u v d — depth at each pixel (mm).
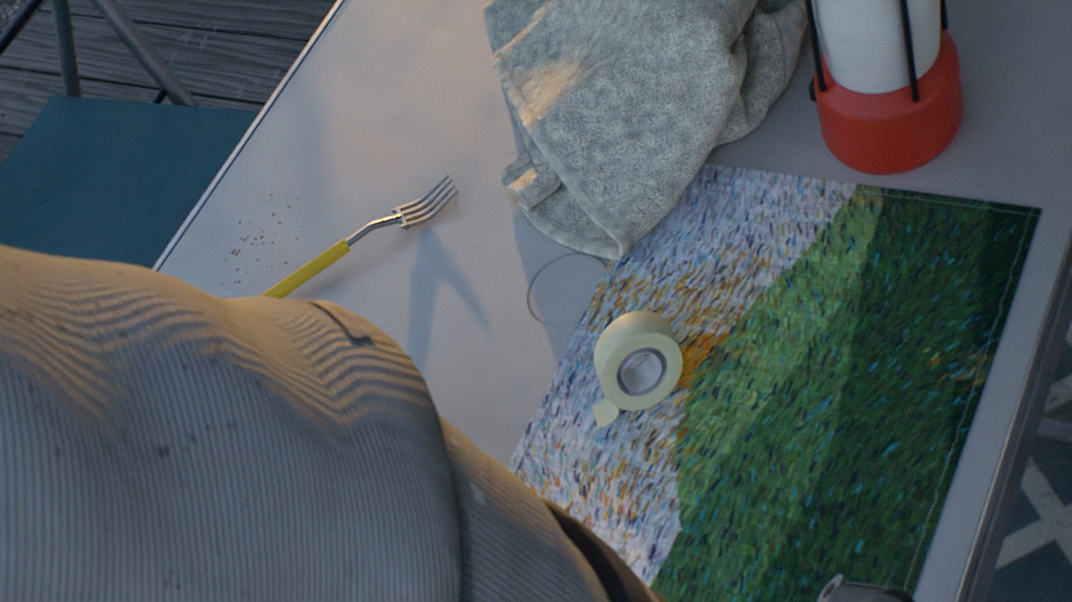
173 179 1900
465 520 253
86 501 191
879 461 989
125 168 1946
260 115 1428
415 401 247
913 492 968
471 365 1153
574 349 1129
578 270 1180
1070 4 1193
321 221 1309
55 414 193
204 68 2890
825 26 1100
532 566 264
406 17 1455
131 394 207
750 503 1000
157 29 3025
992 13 1213
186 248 1343
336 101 1407
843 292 1084
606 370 1049
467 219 1254
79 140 2005
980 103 1157
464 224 1252
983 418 987
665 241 1168
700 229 1164
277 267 1290
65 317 209
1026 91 1150
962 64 1189
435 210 1264
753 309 1100
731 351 1083
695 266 1143
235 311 242
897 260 1087
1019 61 1172
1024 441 978
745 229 1150
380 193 1308
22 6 3244
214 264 1318
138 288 223
